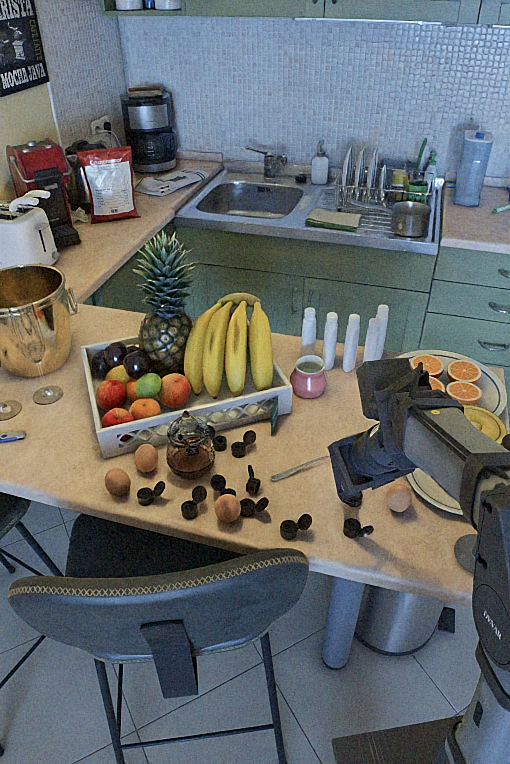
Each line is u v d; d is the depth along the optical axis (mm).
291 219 2070
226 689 1556
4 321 1127
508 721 406
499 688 393
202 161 2542
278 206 2452
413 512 943
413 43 2041
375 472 713
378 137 2285
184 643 848
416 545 890
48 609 734
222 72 2299
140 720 1489
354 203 1991
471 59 2019
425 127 2209
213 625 822
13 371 1243
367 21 1802
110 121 2371
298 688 1557
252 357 1109
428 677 1575
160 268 1050
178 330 1133
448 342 2111
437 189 2319
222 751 1427
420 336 2185
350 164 2207
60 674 1587
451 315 2042
